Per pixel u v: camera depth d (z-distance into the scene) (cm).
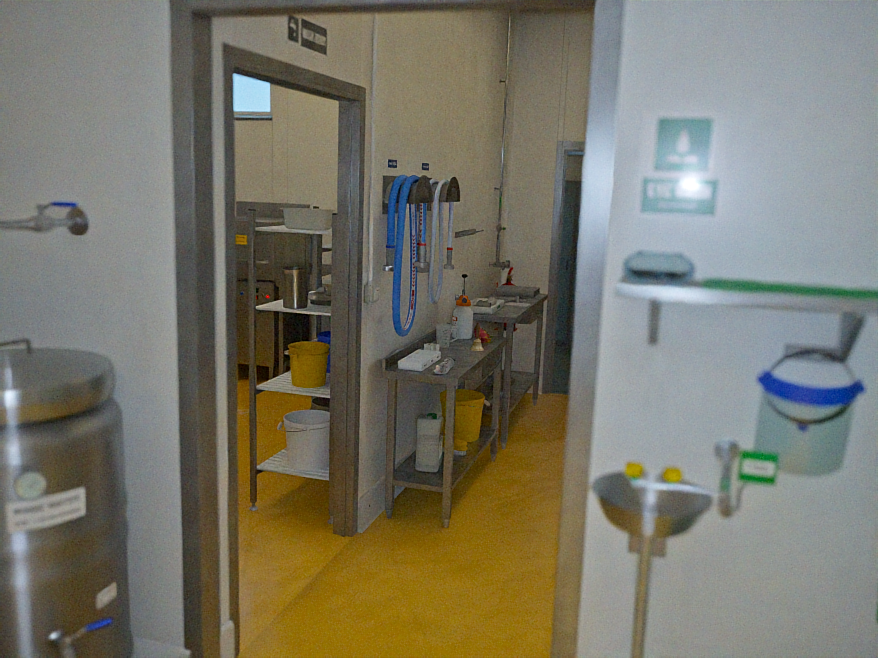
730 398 203.7
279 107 711.3
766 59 188.7
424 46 436.1
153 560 267.2
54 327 263.5
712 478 208.3
